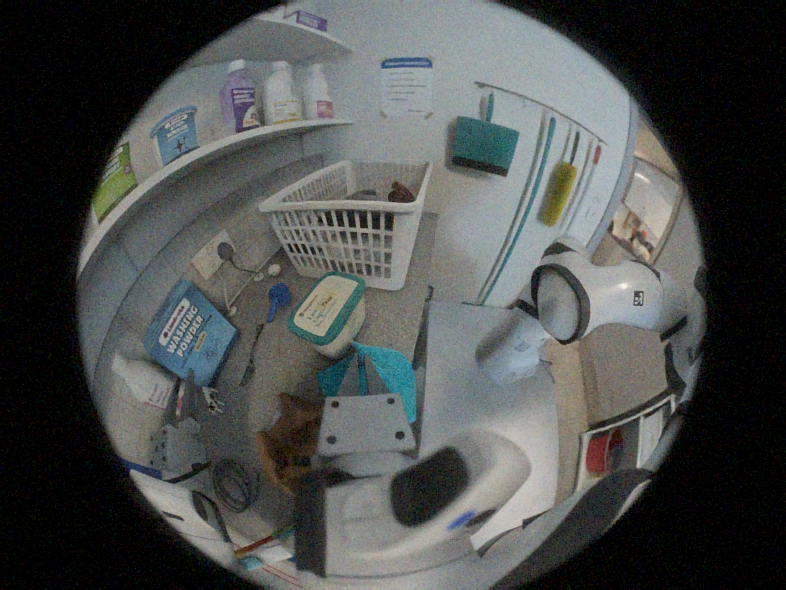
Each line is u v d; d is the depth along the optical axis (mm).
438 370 480
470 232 895
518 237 756
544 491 207
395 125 581
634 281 115
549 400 387
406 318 461
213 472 165
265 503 163
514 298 1134
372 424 107
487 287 1138
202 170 251
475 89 367
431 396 435
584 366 1102
